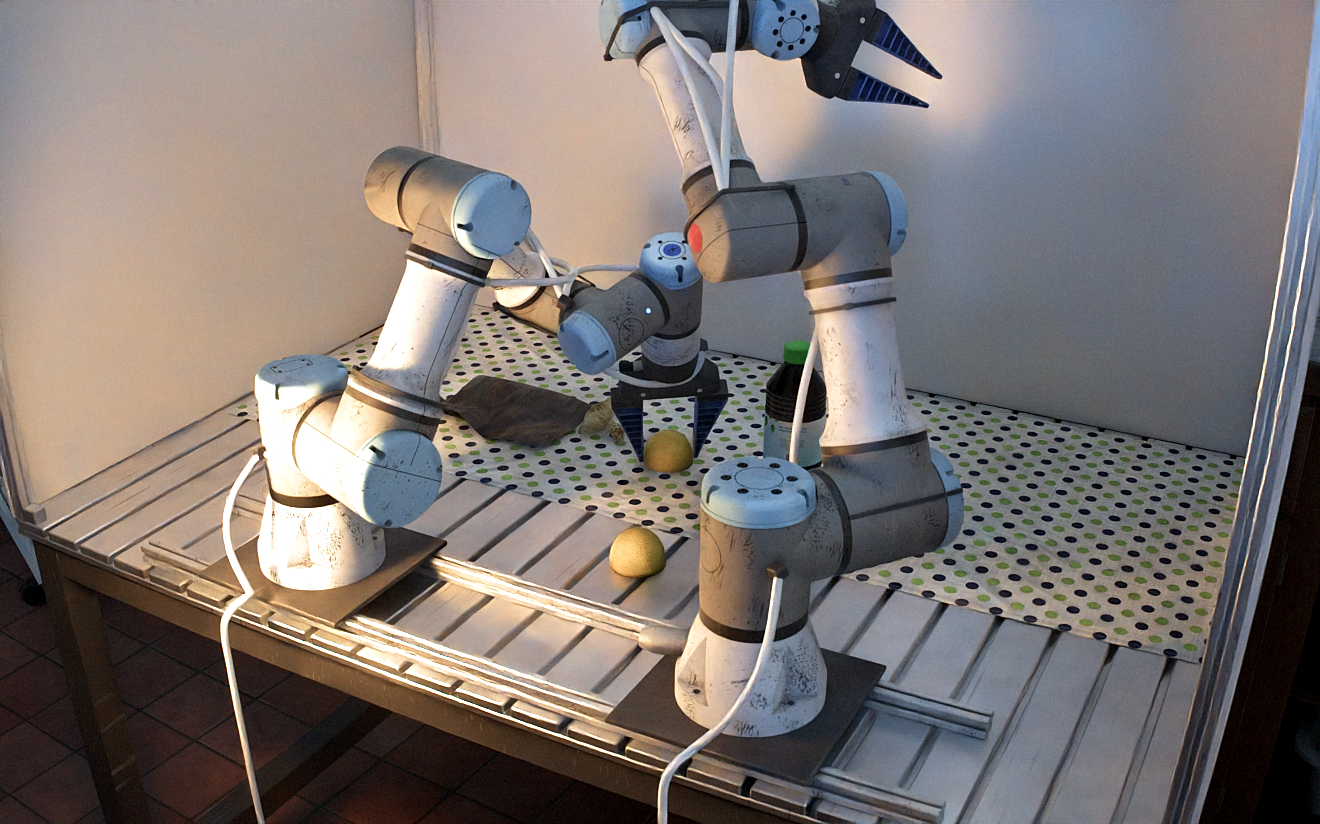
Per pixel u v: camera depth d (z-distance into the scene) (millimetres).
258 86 1702
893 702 1161
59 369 1506
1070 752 1129
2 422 1424
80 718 1600
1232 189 1510
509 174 1997
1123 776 1078
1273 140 1465
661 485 1563
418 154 1240
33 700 2448
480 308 2101
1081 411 1705
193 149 1626
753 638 1084
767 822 1100
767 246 1068
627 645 1271
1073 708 1167
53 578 1506
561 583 1372
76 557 1444
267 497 1389
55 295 1480
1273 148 1468
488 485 1566
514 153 1979
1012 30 1570
